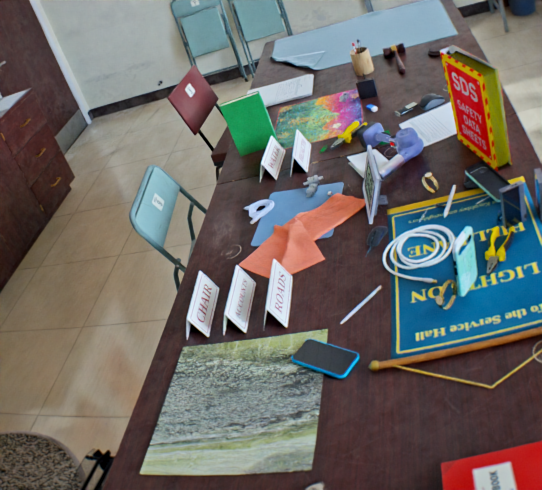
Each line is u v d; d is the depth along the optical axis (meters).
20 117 4.118
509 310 1.139
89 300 3.180
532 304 1.119
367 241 1.561
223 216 1.984
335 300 1.424
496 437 0.888
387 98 2.274
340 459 1.002
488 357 1.061
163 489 1.084
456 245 1.179
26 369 2.803
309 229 1.722
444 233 1.466
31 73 5.174
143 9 5.339
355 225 1.662
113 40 5.548
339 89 2.521
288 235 1.708
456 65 1.624
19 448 2.289
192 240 2.598
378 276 1.436
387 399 1.089
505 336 1.065
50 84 5.414
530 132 2.916
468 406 0.980
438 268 1.364
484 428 0.918
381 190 1.760
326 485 0.959
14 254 3.709
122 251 3.521
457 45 2.446
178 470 1.116
